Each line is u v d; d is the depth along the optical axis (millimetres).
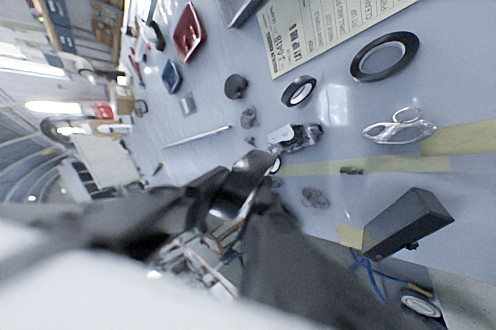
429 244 219
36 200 10066
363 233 252
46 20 1596
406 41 160
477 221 181
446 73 159
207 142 525
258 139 365
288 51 250
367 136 215
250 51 297
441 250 212
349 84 214
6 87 3106
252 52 295
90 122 1280
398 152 206
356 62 191
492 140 154
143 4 485
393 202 229
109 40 2160
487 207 172
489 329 229
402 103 187
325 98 240
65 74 3151
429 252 222
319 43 219
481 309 253
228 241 2484
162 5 425
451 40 150
